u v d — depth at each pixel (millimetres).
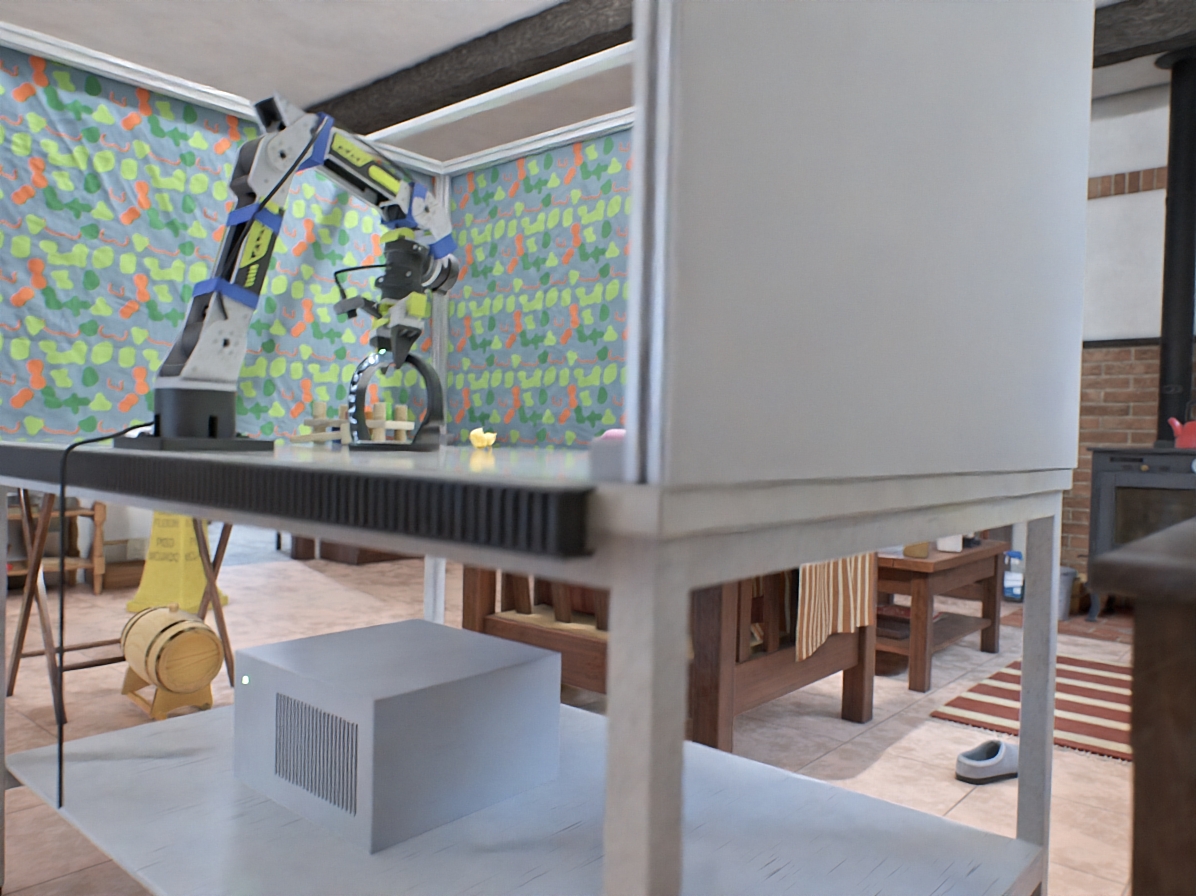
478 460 940
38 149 1524
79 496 1153
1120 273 4483
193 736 1621
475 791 1322
